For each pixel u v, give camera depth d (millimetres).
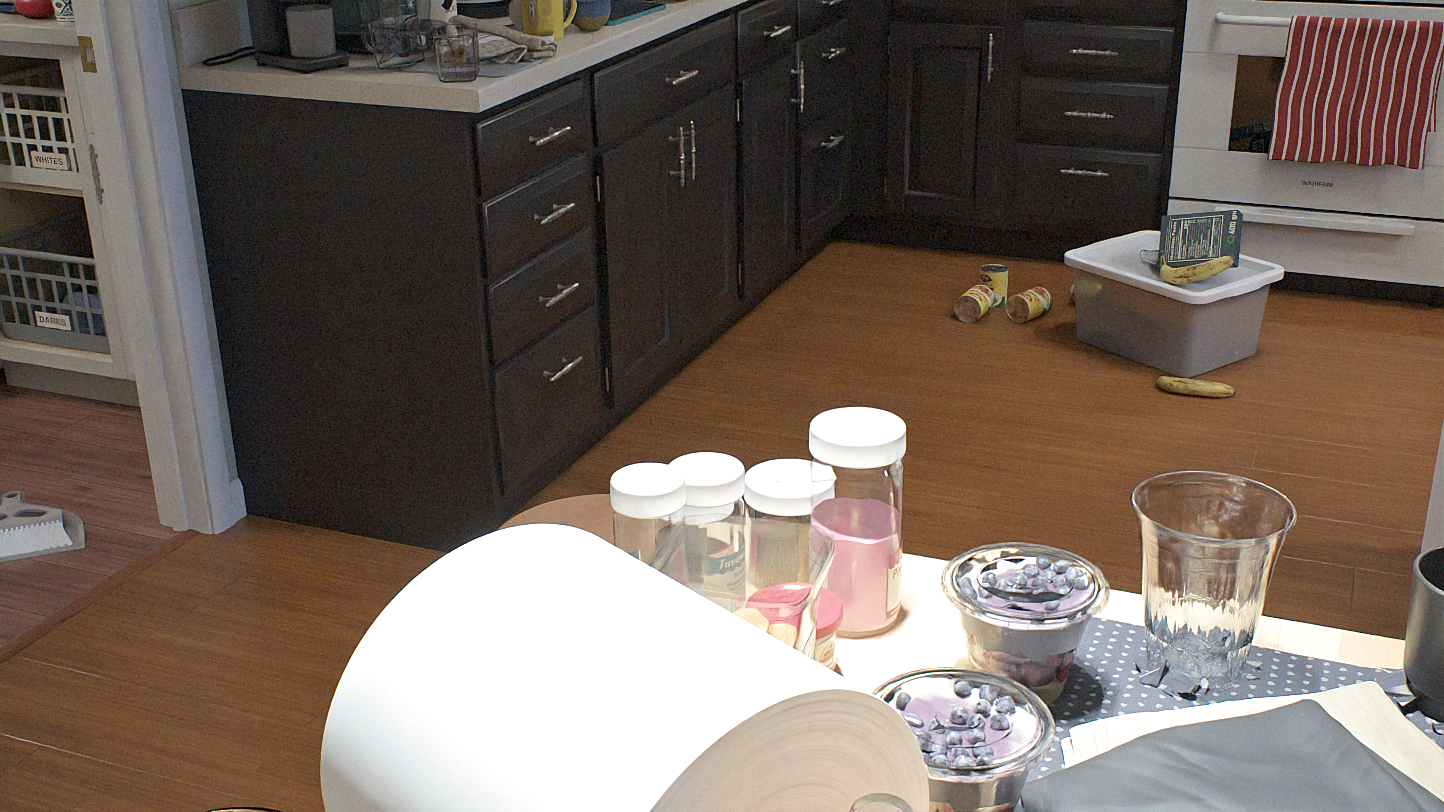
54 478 3525
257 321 3147
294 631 2911
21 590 3069
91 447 3674
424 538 3187
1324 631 1088
